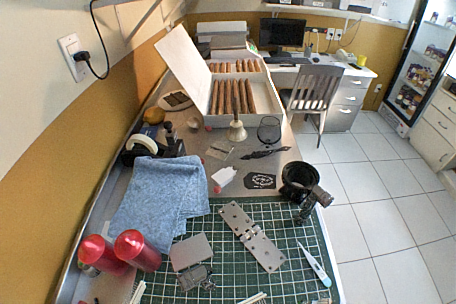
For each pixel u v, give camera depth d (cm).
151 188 50.8
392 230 121.9
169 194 49.1
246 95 92.6
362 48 183.7
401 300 86.8
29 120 29.5
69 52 38.2
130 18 67.4
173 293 34.7
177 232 44.0
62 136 38.6
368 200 143.0
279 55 172.5
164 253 40.3
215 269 38.5
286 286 35.4
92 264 28.7
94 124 50.9
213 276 37.4
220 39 136.3
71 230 39.1
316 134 205.8
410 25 158.9
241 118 71.7
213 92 88.8
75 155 43.0
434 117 152.3
